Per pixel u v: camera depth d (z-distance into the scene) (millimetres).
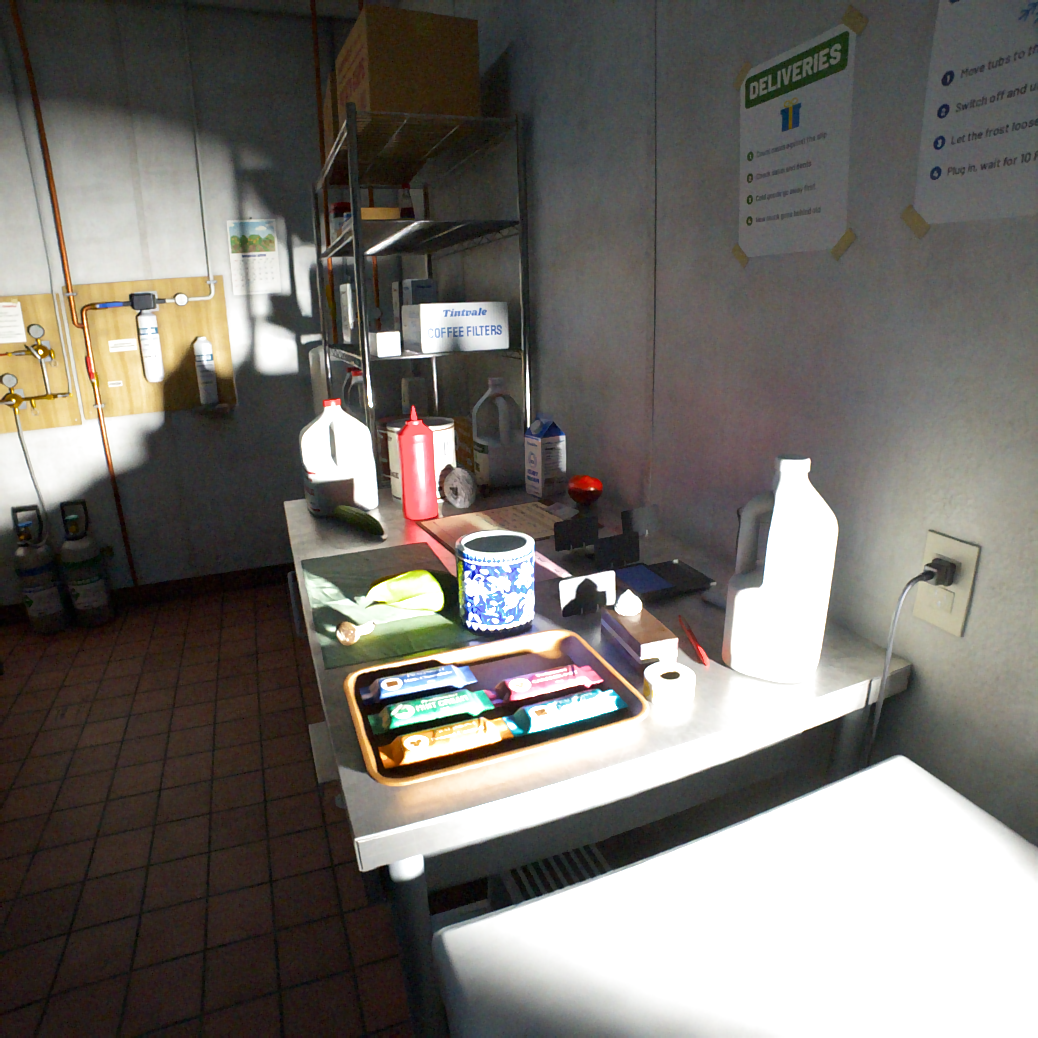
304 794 1857
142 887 1508
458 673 782
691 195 1072
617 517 1393
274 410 3134
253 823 1737
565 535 1197
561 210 1523
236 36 2601
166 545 3112
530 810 615
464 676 788
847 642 852
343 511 1381
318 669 831
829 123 784
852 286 802
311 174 2884
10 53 2343
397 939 650
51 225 2552
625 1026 431
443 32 1549
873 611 847
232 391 3020
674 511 1274
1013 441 638
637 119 1176
